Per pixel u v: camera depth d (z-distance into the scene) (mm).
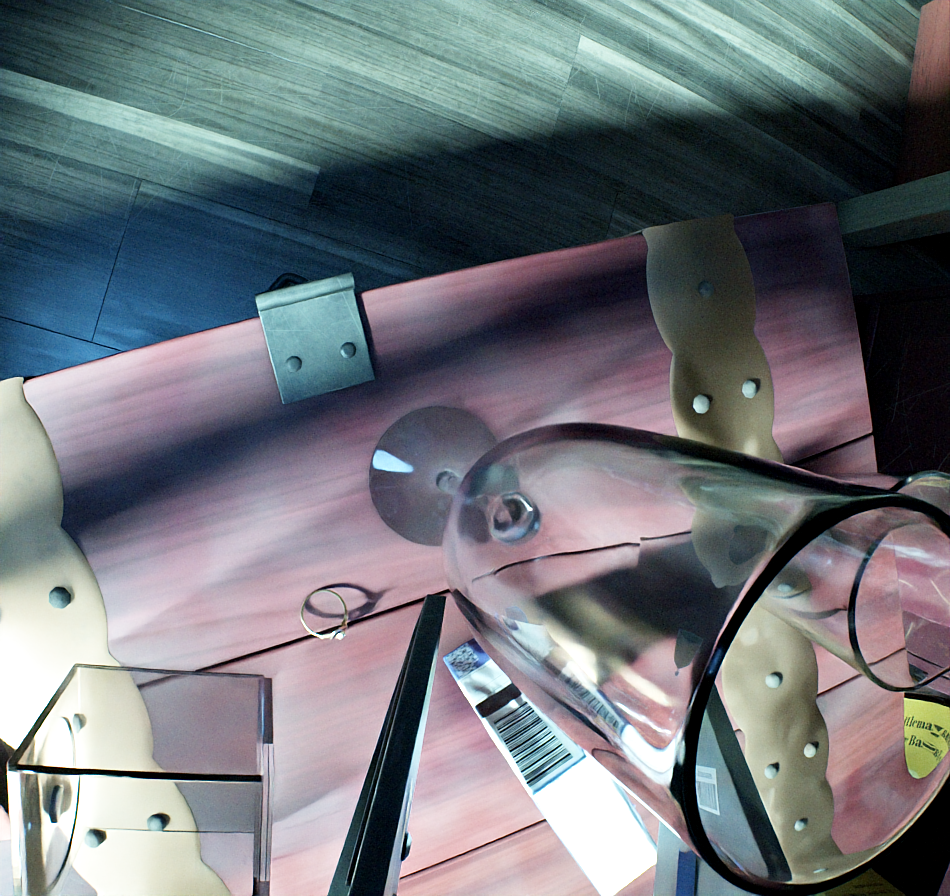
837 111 960
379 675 277
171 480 246
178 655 252
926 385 808
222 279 722
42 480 230
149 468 244
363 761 278
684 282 304
